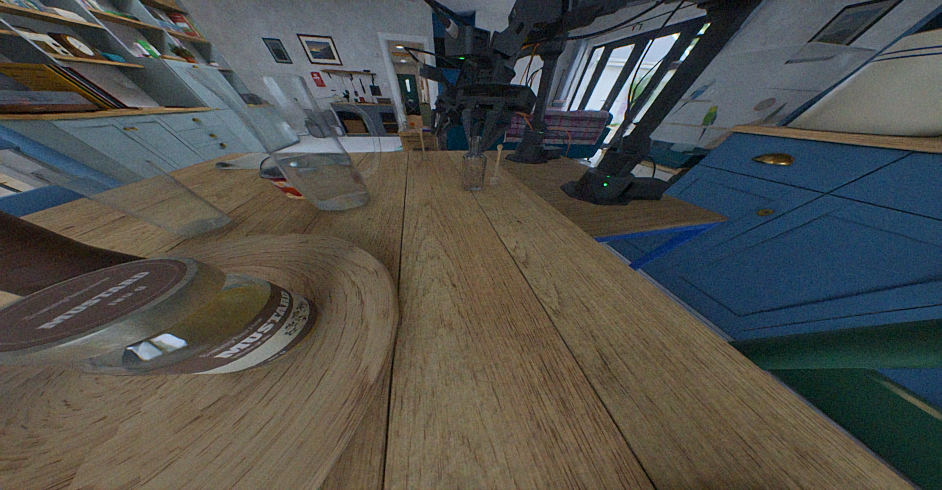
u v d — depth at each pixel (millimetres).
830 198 561
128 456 84
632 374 142
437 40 3755
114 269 74
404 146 2901
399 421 118
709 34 302
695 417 124
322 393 104
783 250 657
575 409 125
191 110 2065
